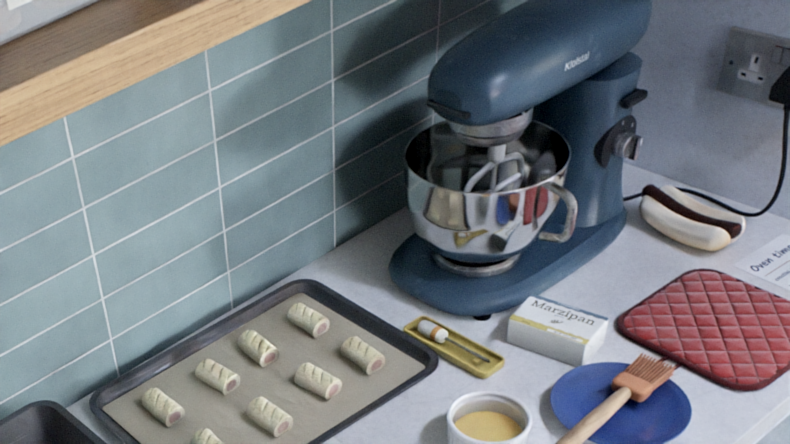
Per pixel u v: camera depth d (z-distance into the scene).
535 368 1.231
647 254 1.358
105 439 1.259
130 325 1.307
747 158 1.372
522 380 1.220
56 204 1.141
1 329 1.183
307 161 1.351
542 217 1.234
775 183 1.358
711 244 1.308
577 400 1.170
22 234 1.133
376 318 1.320
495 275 1.321
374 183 1.458
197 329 1.388
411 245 1.399
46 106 0.736
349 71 1.314
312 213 1.410
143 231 1.239
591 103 1.276
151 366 1.325
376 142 1.416
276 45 1.217
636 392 1.132
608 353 1.231
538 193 1.201
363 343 1.271
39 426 1.244
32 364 1.240
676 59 1.383
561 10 1.185
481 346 1.257
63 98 0.742
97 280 1.234
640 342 1.225
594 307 1.296
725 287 1.268
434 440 1.170
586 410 1.159
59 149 1.106
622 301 1.296
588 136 1.307
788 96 1.256
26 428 1.237
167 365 1.337
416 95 1.417
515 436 1.131
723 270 1.310
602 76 1.258
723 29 1.312
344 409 1.224
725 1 1.292
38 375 1.255
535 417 1.172
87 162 1.137
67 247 1.181
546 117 1.339
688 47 1.361
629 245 1.378
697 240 1.322
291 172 1.343
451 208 1.228
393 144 1.440
